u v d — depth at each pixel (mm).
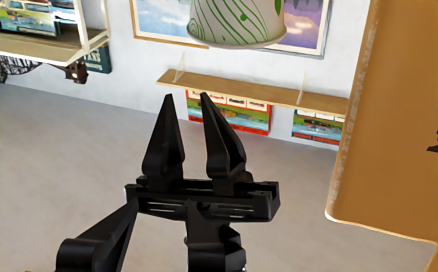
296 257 2063
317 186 2497
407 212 305
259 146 2838
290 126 2820
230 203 364
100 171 2628
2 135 2968
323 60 2478
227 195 362
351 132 284
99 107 3284
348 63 2433
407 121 266
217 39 295
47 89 3493
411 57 244
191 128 3028
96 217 2297
